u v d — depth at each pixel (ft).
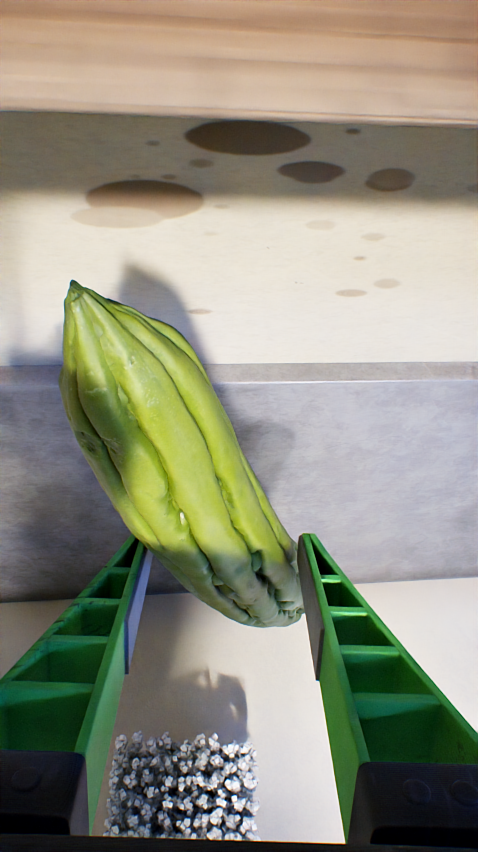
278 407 1.206
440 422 1.284
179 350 0.420
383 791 0.345
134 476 0.432
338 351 1.195
